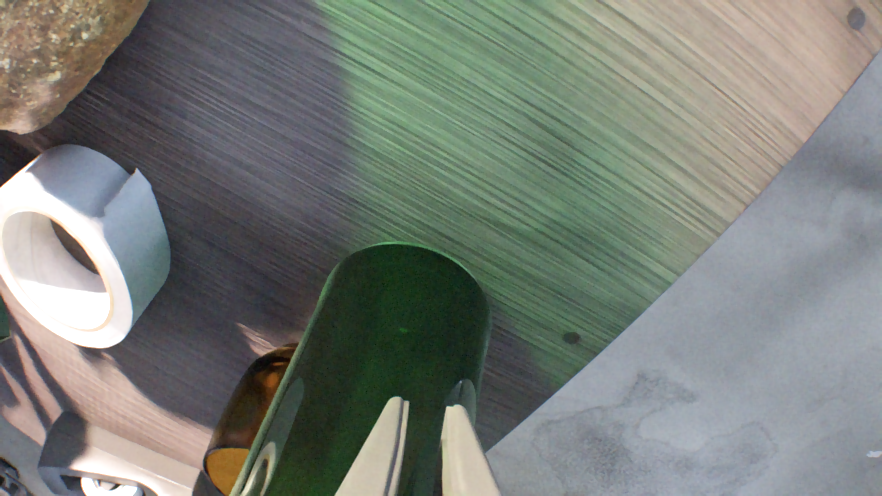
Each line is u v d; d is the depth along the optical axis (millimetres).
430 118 250
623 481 1423
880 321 1016
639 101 230
